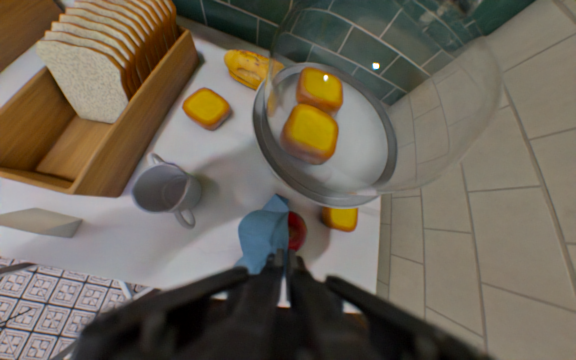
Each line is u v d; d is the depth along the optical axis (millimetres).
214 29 366
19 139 171
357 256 296
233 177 274
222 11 316
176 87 271
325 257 279
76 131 218
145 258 208
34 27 231
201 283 58
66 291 736
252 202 271
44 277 725
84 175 162
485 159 216
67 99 207
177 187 240
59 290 729
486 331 166
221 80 321
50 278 731
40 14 232
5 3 196
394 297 288
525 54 196
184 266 219
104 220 206
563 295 128
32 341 649
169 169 204
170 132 264
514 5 204
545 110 169
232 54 276
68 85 187
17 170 169
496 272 174
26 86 166
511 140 193
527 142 178
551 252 141
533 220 158
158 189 218
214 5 308
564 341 120
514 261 163
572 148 144
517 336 145
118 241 204
